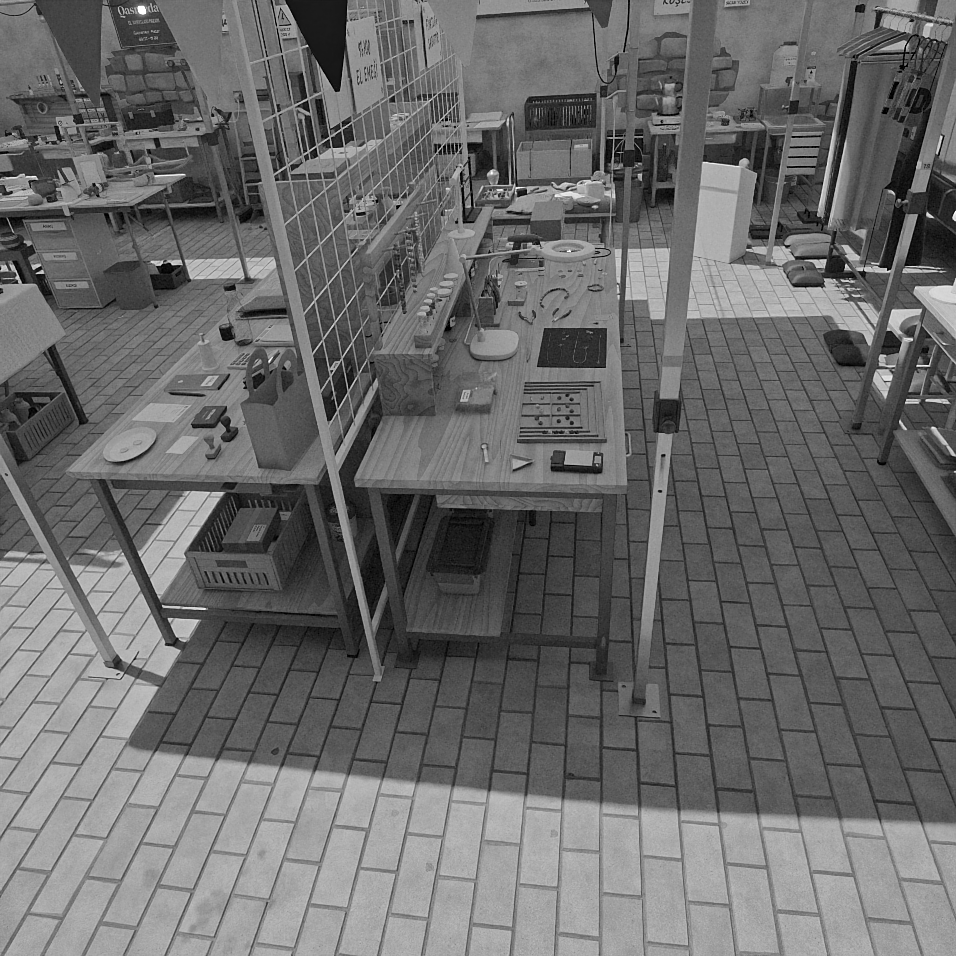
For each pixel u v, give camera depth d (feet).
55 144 21.270
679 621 7.881
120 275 16.216
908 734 6.575
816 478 9.789
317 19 4.000
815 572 8.346
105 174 15.712
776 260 16.558
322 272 7.192
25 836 6.338
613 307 8.791
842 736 6.608
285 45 21.126
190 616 7.770
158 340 15.219
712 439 10.762
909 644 7.406
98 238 16.676
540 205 11.297
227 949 5.485
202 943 5.532
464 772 6.579
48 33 19.008
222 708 7.342
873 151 12.939
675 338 4.791
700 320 14.165
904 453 10.123
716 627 7.776
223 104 22.332
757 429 10.870
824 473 9.869
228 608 7.744
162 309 16.650
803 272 15.180
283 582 7.802
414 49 20.751
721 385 12.049
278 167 22.788
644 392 12.007
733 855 5.808
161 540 9.670
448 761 6.683
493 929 5.484
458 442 6.542
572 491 5.959
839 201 13.552
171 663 7.880
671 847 5.897
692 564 8.594
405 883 5.806
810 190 19.697
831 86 19.906
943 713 6.724
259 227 21.562
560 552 8.926
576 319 8.574
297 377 6.366
